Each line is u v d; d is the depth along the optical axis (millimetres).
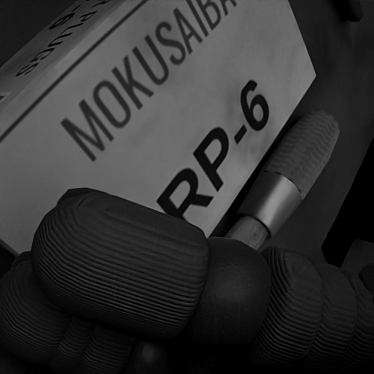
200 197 122
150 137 105
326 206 270
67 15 113
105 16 90
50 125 85
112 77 94
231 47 119
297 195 192
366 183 295
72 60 86
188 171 116
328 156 207
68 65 85
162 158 109
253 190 194
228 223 200
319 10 225
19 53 111
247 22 122
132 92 98
